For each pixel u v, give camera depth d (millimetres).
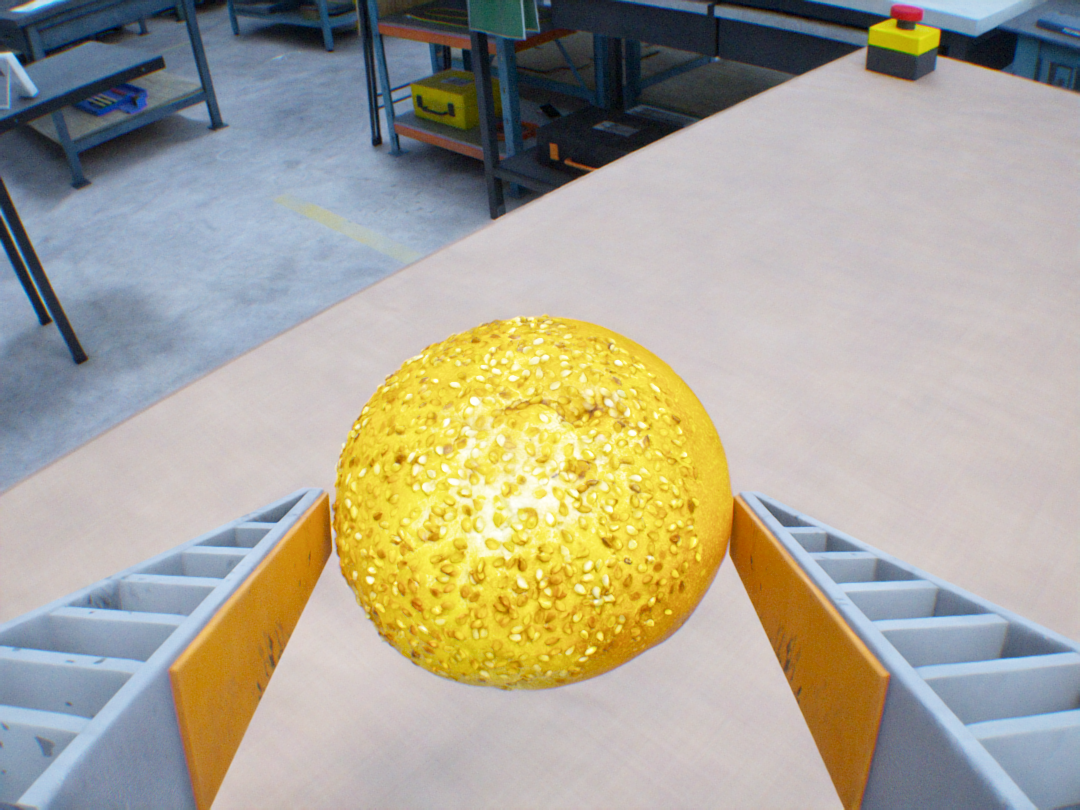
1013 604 352
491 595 130
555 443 137
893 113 830
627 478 136
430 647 136
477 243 652
